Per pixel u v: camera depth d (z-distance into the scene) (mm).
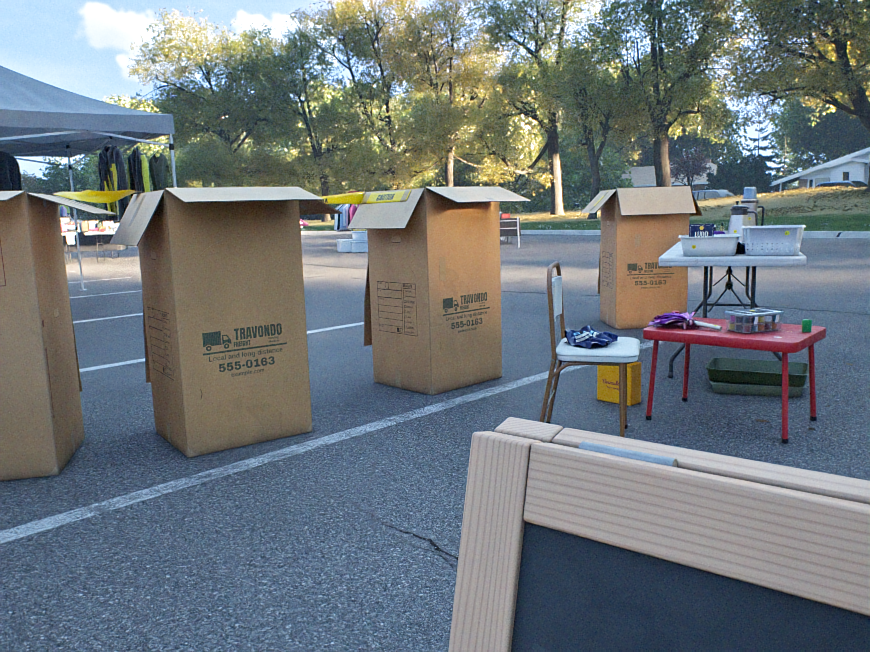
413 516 2582
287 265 3452
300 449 3358
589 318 6953
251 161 45715
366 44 46540
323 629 1898
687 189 6110
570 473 451
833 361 4800
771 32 28987
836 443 3202
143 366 5369
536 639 461
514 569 469
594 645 438
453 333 4322
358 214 4368
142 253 3515
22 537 2514
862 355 4953
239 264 3320
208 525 2562
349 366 5135
